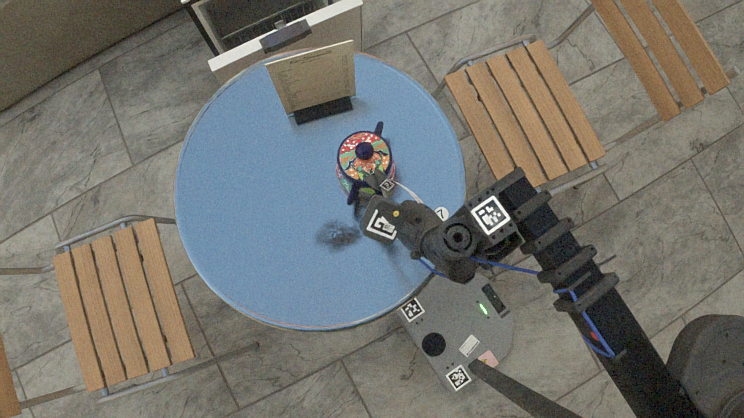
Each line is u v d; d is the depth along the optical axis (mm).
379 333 1545
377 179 752
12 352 1522
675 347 461
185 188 891
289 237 872
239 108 923
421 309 1404
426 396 1504
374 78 935
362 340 1541
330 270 860
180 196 888
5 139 1688
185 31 1771
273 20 1590
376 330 1547
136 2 1619
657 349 1525
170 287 1131
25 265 1588
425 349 1365
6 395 890
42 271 1146
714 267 1581
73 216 1625
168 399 1499
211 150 906
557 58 1744
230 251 867
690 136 1683
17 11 1336
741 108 1710
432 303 1407
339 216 879
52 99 1720
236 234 873
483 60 1740
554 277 446
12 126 1699
